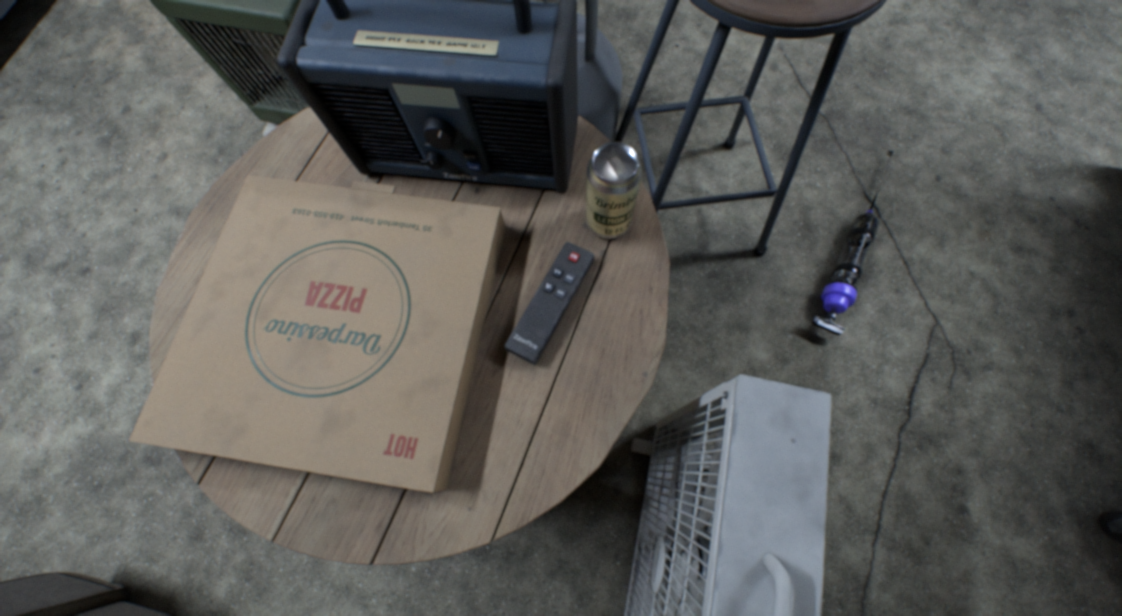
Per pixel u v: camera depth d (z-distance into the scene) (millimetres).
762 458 435
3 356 1036
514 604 861
